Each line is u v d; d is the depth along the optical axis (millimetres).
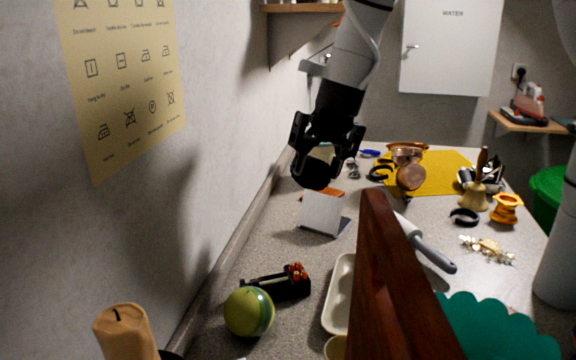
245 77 786
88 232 341
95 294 353
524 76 1790
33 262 275
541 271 602
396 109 2036
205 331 578
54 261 298
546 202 1367
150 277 459
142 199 433
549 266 582
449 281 667
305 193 850
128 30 375
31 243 273
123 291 401
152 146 444
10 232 253
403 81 1813
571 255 543
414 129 2060
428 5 1642
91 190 342
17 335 261
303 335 567
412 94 1983
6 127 245
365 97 2047
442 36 1685
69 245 316
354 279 332
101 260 362
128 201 404
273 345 550
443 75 1758
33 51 262
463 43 1675
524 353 418
